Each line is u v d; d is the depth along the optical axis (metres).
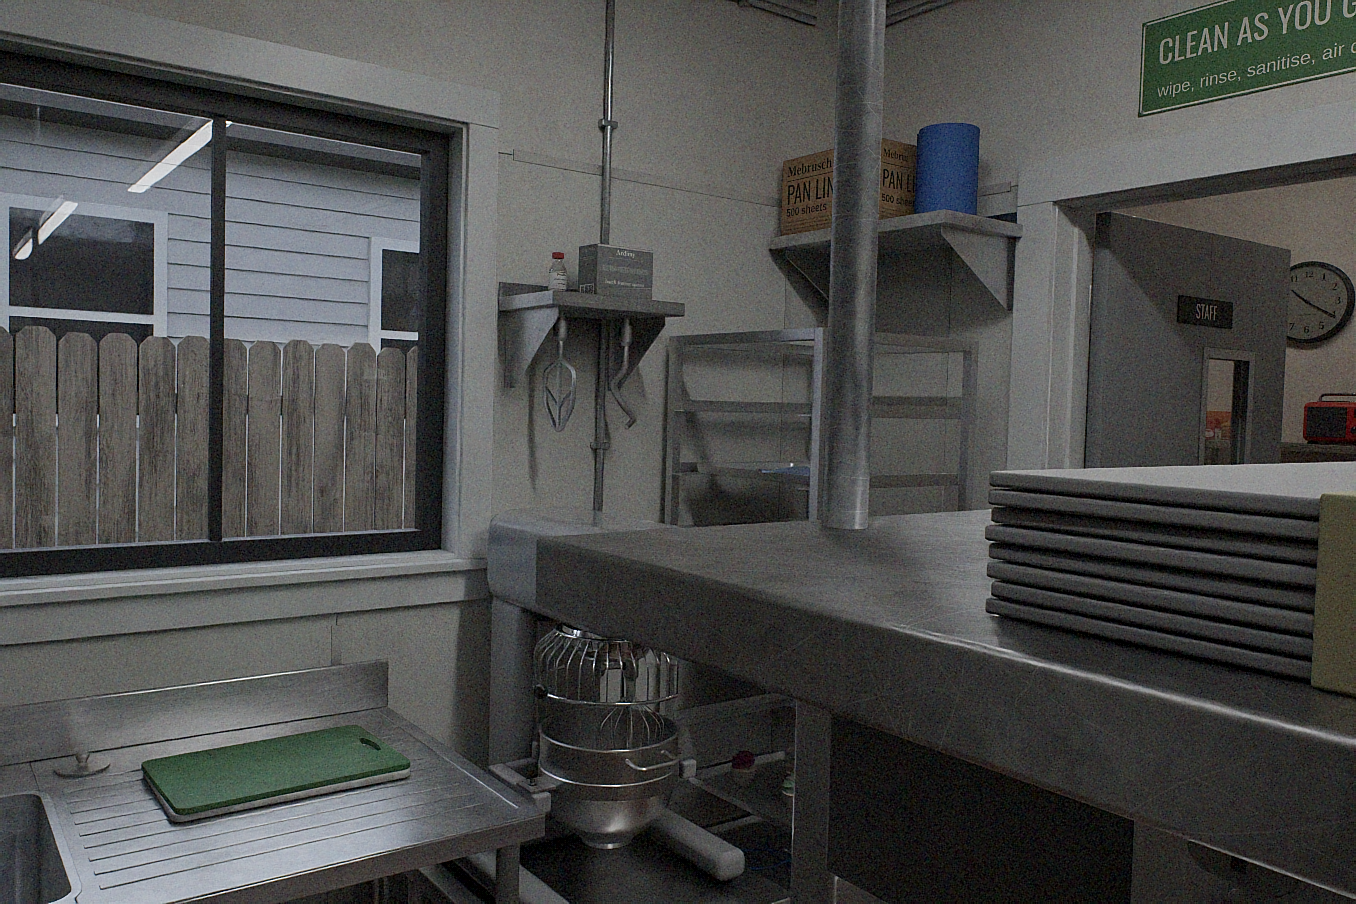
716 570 0.355
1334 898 0.302
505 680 2.202
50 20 1.793
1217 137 2.111
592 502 2.510
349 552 2.236
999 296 2.487
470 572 2.314
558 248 2.422
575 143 2.435
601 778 1.938
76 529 4.241
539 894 1.877
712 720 2.628
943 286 2.689
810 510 2.176
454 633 2.313
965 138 2.423
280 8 2.032
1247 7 2.078
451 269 2.316
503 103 2.322
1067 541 0.268
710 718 2.639
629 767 1.945
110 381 4.288
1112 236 2.483
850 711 0.287
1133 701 0.221
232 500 4.591
